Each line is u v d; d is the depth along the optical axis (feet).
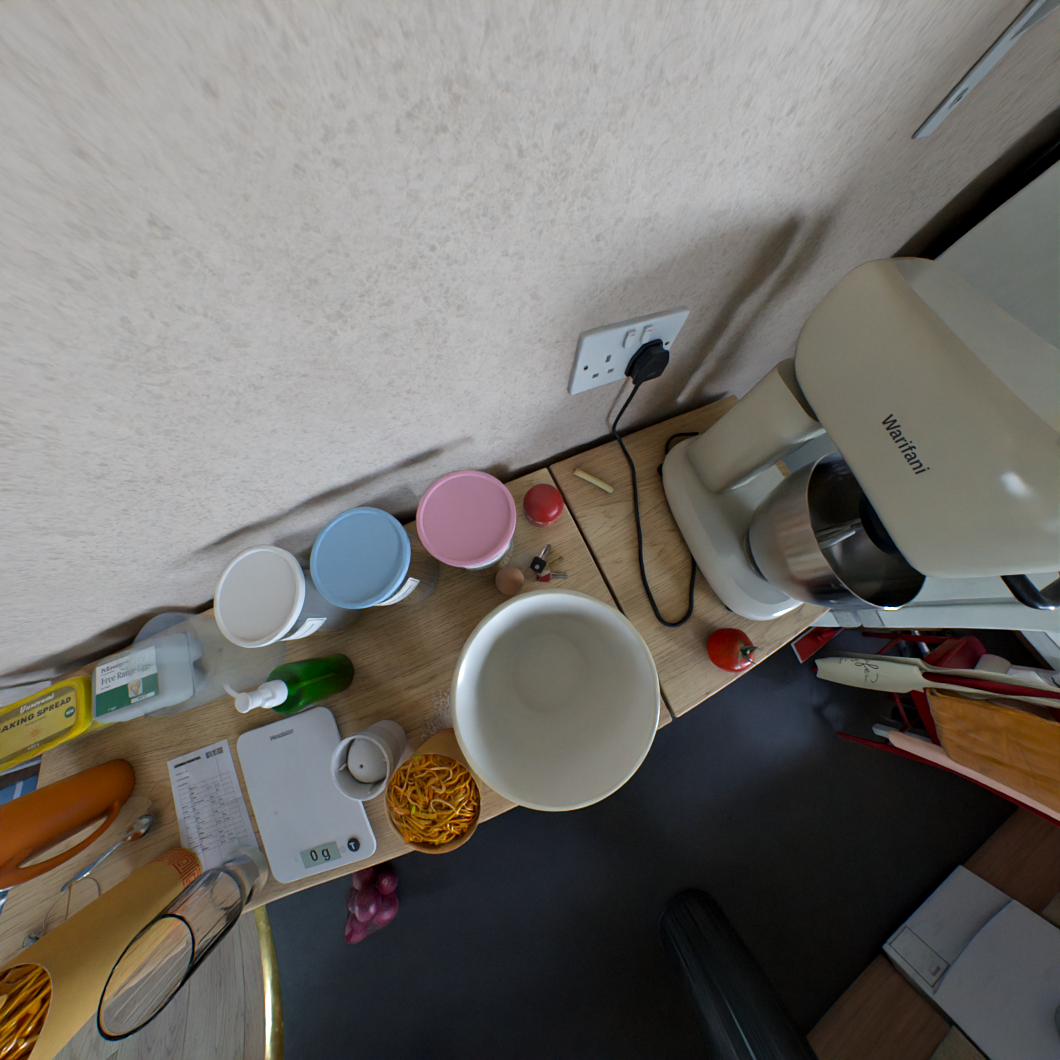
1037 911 2.895
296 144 0.316
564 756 1.086
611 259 0.707
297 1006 2.645
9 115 0.240
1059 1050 2.378
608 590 1.469
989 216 0.876
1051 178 0.792
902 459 0.683
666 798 3.576
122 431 0.509
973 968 2.687
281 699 0.897
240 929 2.815
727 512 1.483
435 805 0.859
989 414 0.507
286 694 0.919
